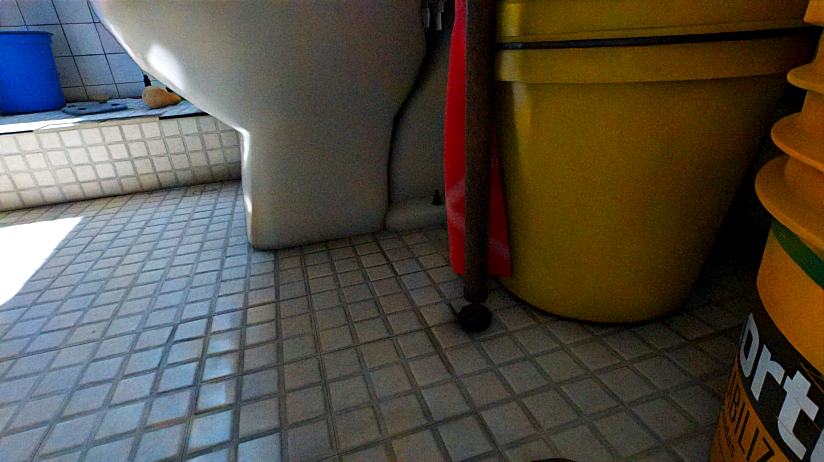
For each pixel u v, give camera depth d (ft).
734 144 1.041
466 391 1.152
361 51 1.619
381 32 1.605
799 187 0.591
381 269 1.795
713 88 0.942
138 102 5.044
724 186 1.118
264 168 1.896
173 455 1.016
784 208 0.569
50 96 4.599
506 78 1.115
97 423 1.125
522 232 1.338
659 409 1.054
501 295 1.560
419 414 1.084
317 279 1.749
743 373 0.737
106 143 2.855
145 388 1.229
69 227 2.474
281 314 1.532
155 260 2.012
